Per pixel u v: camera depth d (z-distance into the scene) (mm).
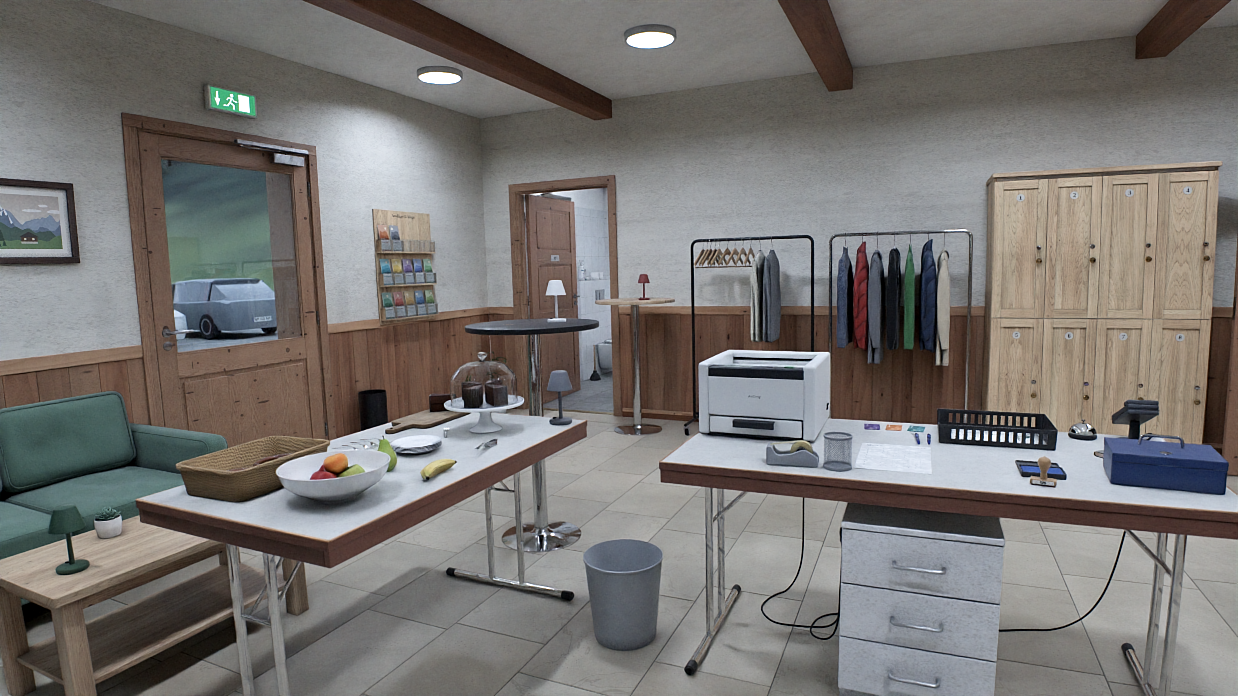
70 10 3225
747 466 1998
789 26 4110
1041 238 4207
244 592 2536
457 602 2728
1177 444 1759
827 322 5302
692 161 5602
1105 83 4367
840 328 4761
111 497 2785
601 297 8523
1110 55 4335
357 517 1654
